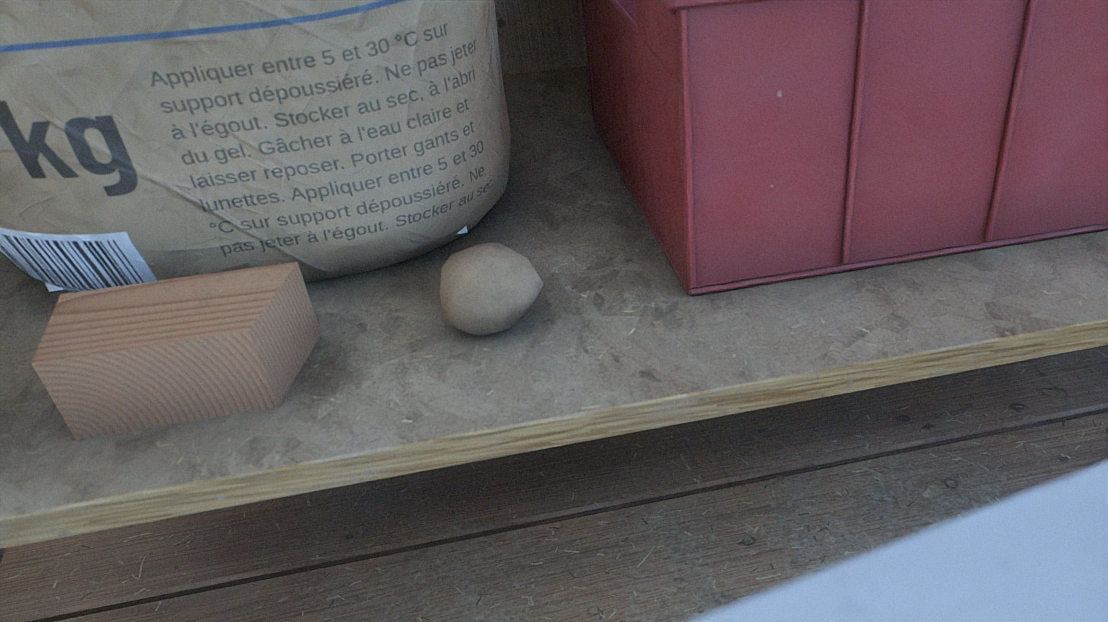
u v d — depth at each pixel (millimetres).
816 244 587
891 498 756
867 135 549
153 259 555
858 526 736
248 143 526
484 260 533
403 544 734
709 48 495
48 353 470
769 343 548
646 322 568
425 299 592
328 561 724
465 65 561
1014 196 603
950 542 248
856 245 595
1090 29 544
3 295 607
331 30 505
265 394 505
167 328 484
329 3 497
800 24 499
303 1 491
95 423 491
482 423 498
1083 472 267
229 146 524
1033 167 593
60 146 503
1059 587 235
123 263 554
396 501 769
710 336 555
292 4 490
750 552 718
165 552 731
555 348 549
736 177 545
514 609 681
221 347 483
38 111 490
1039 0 525
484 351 548
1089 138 590
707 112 516
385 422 501
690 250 562
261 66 503
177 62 490
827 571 241
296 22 496
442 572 709
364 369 537
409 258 621
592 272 613
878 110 542
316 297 597
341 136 538
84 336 480
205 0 475
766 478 790
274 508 765
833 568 242
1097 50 554
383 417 504
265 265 577
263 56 500
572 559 717
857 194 572
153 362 479
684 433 826
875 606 232
